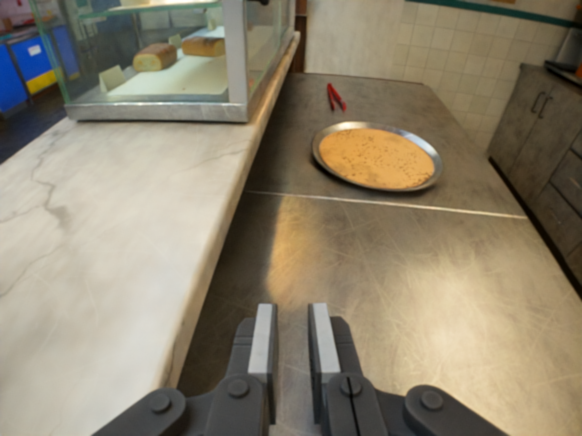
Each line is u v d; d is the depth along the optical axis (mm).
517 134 1988
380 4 1819
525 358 370
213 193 352
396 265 502
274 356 87
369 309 439
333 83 1205
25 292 241
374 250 527
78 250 282
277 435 313
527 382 345
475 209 616
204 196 348
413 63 2046
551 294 448
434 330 411
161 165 398
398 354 386
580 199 1406
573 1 1564
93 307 235
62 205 334
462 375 359
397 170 713
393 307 441
